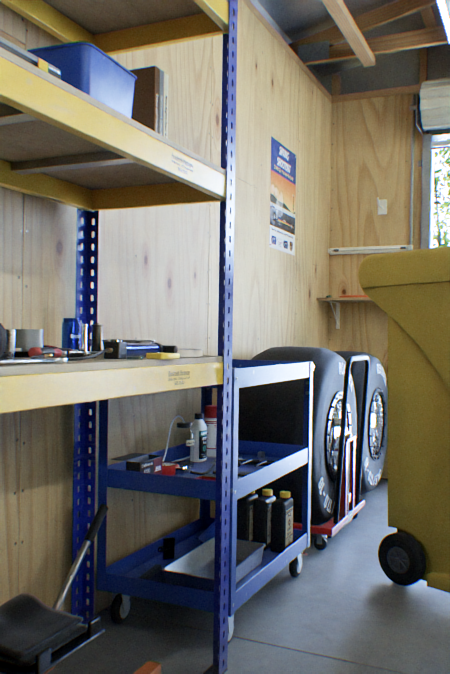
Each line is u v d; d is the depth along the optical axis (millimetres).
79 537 2137
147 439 2583
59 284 2093
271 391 3077
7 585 1909
